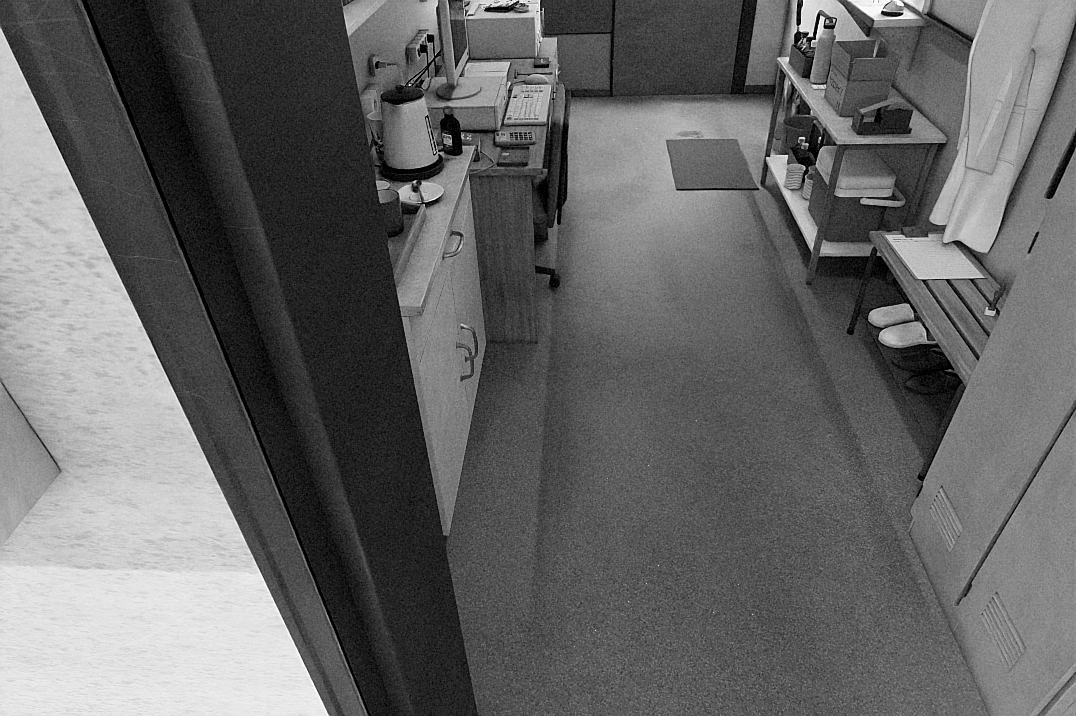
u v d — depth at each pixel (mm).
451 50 2422
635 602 1869
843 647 1749
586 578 1933
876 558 1949
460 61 2584
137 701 485
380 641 444
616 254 3323
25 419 311
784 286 3051
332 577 380
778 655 1739
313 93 310
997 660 1541
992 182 2256
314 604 376
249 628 415
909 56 2894
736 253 3288
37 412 310
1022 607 1455
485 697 1684
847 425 2364
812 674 1698
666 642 1777
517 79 3095
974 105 2174
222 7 232
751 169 4028
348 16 1690
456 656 672
